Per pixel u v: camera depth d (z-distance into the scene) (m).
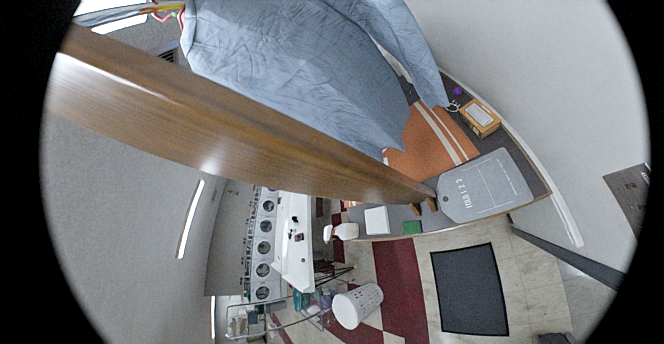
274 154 0.107
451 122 0.525
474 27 0.202
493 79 0.279
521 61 0.137
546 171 0.182
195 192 1.283
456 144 0.485
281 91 0.290
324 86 0.260
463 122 0.480
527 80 0.150
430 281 0.838
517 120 0.258
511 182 0.274
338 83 0.254
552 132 0.131
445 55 0.478
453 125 0.515
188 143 0.076
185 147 0.079
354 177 0.167
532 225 0.290
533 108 0.170
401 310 0.853
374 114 0.330
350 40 0.236
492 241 0.620
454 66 0.476
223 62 0.189
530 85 0.148
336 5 0.164
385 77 0.330
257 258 2.664
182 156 0.089
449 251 0.850
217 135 0.076
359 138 0.473
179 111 0.050
